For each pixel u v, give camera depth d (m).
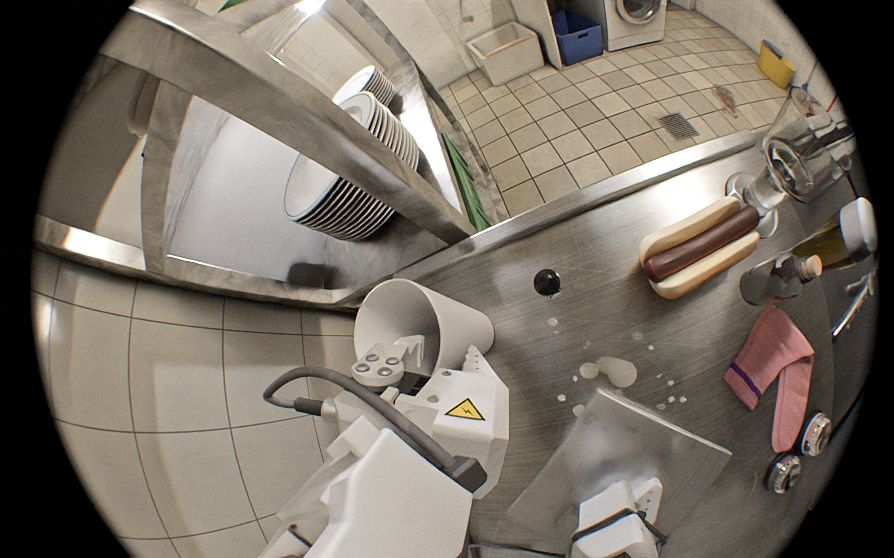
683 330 0.161
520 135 1.274
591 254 0.219
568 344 0.215
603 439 0.167
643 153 0.907
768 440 0.071
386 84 0.464
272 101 0.088
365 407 0.075
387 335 0.192
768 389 0.091
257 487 0.194
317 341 0.414
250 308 0.311
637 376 0.176
